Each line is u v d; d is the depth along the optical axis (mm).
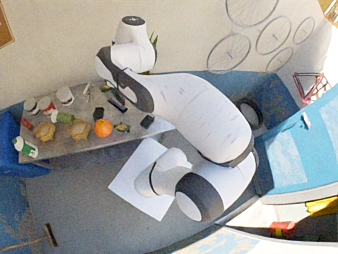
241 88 2057
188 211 194
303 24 858
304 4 575
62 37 564
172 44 936
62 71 771
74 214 1134
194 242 1115
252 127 2164
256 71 1679
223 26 874
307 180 924
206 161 247
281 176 1283
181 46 978
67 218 1082
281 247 451
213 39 985
